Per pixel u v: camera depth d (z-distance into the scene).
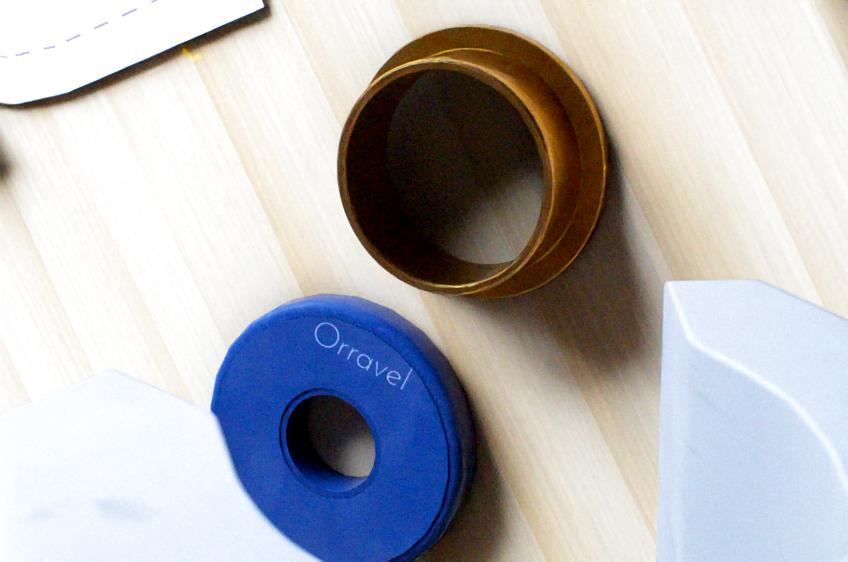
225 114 0.341
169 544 0.146
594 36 0.303
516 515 0.334
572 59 0.306
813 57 0.287
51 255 0.369
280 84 0.334
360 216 0.313
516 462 0.331
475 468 0.332
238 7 0.332
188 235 0.352
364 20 0.322
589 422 0.322
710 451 0.183
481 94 0.315
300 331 0.334
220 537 0.146
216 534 0.147
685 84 0.298
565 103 0.304
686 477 0.190
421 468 0.330
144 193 0.354
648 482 0.319
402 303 0.333
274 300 0.346
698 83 0.296
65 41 0.352
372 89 0.303
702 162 0.300
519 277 0.316
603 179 0.304
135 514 0.153
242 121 0.339
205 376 0.359
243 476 0.349
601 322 0.316
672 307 0.199
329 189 0.334
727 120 0.296
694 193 0.302
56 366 0.376
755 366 0.173
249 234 0.345
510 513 0.334
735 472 0.178
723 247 0.302
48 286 0.372
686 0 0.294
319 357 0.334
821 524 0.158
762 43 0.290
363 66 0.325
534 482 0.330
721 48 0.293
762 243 0.298
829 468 0.154
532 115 0.291
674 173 0.302
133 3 0.342
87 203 0.361
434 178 0.324
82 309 0.369
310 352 0.335
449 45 0.311
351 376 0.332
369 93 0.304
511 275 0.300
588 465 0.324
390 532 0.336
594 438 0.322
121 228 0.359
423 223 0.327
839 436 0.156
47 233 0.368
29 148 0.365
